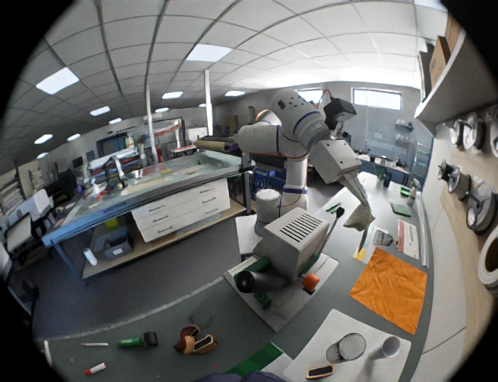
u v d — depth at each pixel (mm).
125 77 1485
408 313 258
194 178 1615
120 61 965
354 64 1712
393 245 584
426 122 750
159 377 161
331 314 370
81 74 621
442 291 203
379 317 304
